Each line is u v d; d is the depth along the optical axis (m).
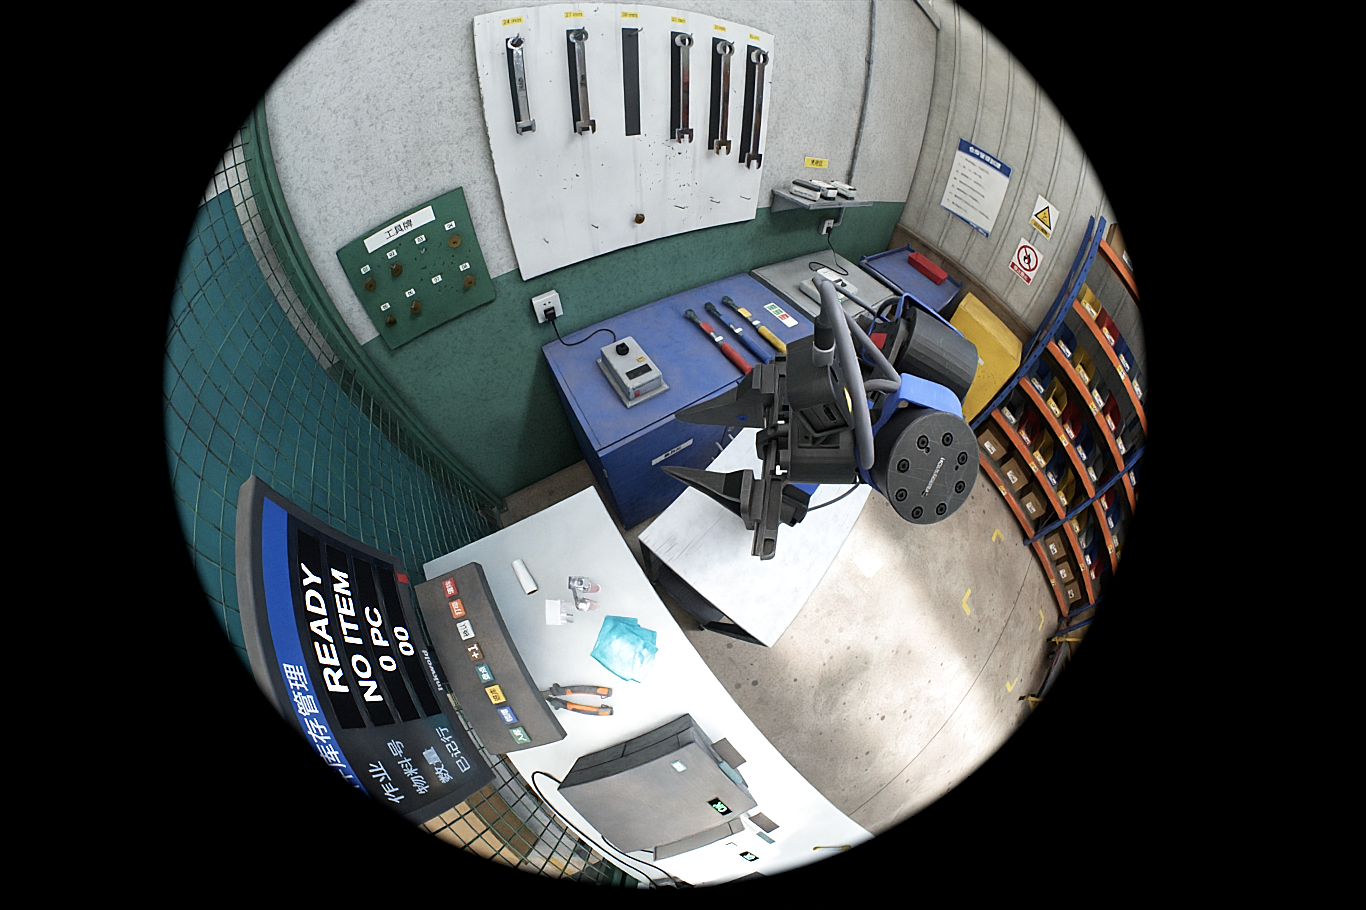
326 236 0.437
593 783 0.217
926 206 1.598
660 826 0.152
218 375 0.152
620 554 0.625
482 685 0.314
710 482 0.227
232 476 0.154
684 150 0.821
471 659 0.338
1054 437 1.052
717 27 0.498
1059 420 0.860
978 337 1.325
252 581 0.071
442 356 0.904
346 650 0.142
